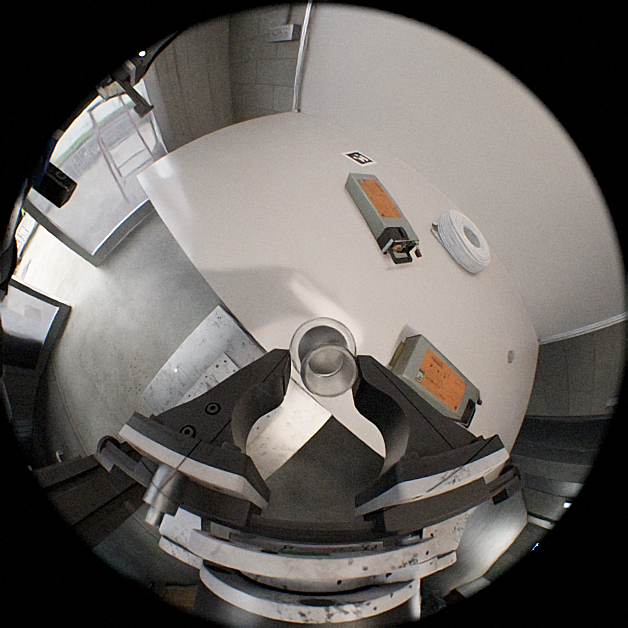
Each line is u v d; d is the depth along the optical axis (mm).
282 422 443
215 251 270
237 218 290
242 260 272
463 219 320
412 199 378
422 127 291
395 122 332
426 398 239
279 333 254
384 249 301
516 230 291
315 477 802
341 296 279
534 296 337
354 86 273
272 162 344
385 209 291
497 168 217
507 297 368
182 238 268
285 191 320
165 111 431
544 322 327
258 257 277
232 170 324
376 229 302
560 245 162
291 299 268
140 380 778
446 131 249
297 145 379
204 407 56
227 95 618
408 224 291
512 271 384
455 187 380
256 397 73
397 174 404
